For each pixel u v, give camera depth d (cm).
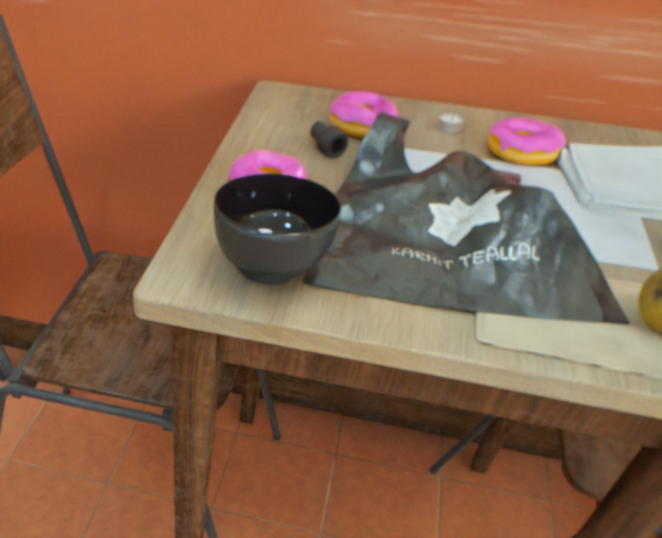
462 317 70.8
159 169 135.9
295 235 66.0
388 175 91.7
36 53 125.9
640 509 78.9
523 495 153.5
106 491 151.2
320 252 69.4
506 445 162.1
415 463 159.3
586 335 68.8
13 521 144.9
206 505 108.6
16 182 147.2
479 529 146.7
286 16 110.6
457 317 70.8
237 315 70.1
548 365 65.8
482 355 66.6
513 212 75.6
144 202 142.2
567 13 100.5
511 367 65.6
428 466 158.8
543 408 74.0
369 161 91.4
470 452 162.2
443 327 69.5
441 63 109.5
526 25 102.8
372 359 69.1
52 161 119.1
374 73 113.1
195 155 131.8
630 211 86.6
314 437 164.2
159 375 107.7
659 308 65.3
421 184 84.0
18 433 162.5
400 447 162.7
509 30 103.9
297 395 168.7
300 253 67.8
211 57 118.2
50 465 155.9
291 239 66.3
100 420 166.2
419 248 79.0
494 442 149.3
